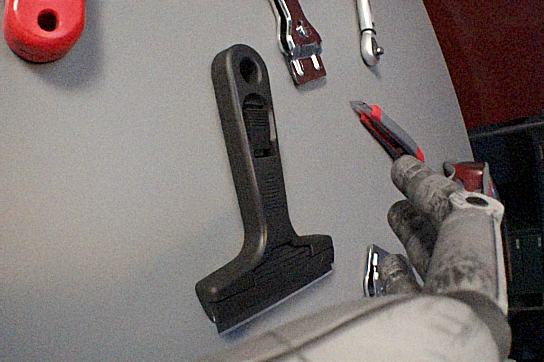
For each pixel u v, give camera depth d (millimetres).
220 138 189
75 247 122
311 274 209
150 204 151
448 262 63
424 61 541
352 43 334
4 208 104
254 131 188
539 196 1955
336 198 266
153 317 142
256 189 182
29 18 103
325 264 220
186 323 154
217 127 188
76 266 121
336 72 297
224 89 183
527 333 2751
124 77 149
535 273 2218
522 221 2249
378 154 335
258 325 187
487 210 85
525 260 2222
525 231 2123
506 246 994
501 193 2655
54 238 117
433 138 498
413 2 578
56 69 125
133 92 152
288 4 238
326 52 290
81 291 121
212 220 176
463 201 91
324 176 258
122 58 150
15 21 100
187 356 150
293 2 244
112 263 133
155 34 165
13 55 111
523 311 2890
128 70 151
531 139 1824
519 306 3192
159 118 161
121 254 137
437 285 58
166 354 143
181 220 162
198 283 160
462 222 78
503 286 56
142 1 161
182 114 172
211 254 172
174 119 168
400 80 424
